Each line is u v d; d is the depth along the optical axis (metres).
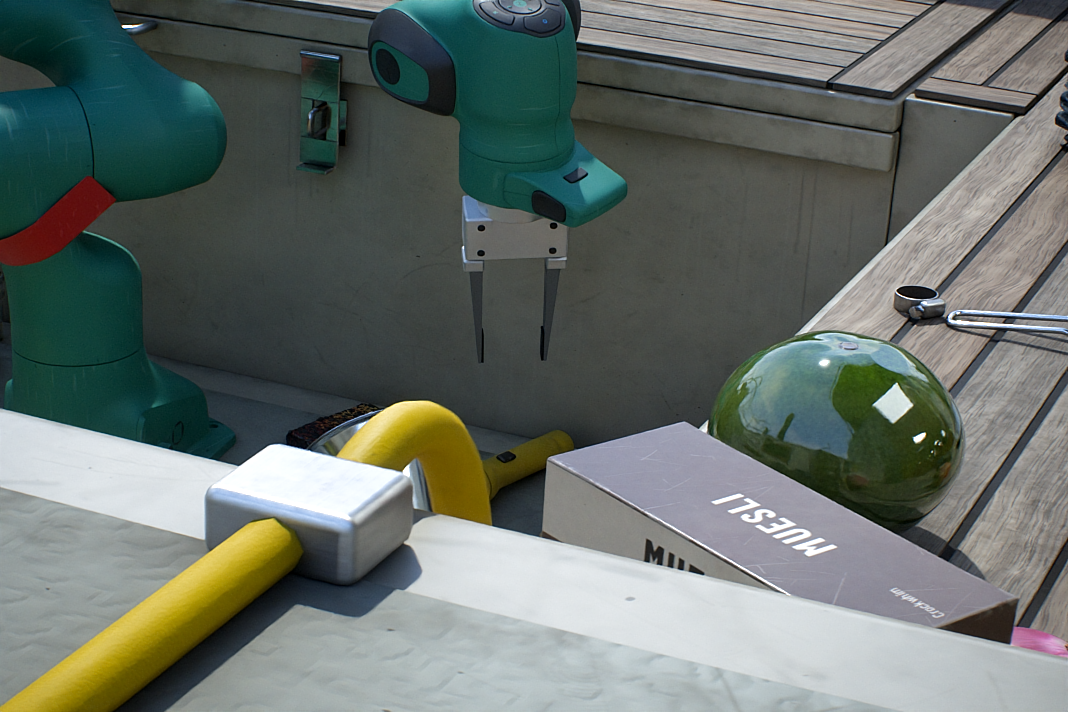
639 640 0.399
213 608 0.385
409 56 1.805
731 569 0.730
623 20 2.060
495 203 1.840
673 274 2.048
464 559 0.424
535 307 2.118
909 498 1.079
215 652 0.386
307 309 2.221
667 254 2.043
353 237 2.168
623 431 2.132
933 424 1.083
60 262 1.901
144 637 0.370
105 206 1.897
